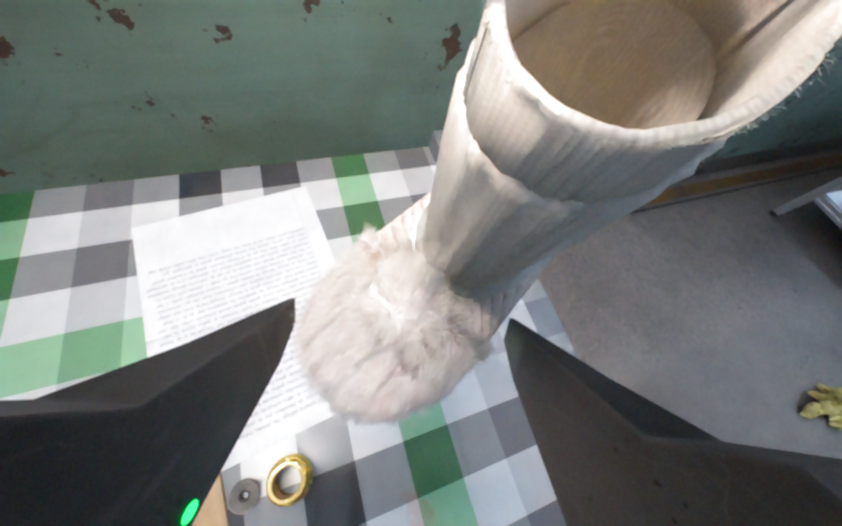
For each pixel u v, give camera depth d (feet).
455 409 1.099
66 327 1.015
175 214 1.254
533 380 0.300
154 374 0.189
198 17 1.594
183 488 0.205
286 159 2.602
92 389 0.170
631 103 0.236
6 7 1.361
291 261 1.245
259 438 0.967
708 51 0.173
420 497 0.968
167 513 0.194
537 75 0.234
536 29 0.183
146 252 1.166
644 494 0.186
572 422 0.247
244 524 0.873
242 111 2.112
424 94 2.445
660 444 0.178
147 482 0.175
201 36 1.669
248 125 2.219
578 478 0.238
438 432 1.058
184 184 1.322
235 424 0.254
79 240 1.146
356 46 1.962
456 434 1.064
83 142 1.973
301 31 1.793
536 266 0.316
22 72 1.574
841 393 3.881
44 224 1.151
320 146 2.590
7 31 1.427
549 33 0.195
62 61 1.584
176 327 1.068
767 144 5.824
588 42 0.216
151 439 0.173
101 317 1.045
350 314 0.262
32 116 1.759
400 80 2.271
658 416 0.208
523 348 0.320
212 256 1.201
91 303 1.059
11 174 2.013
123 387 0.175
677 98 0.196
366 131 2.598
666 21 0.187
